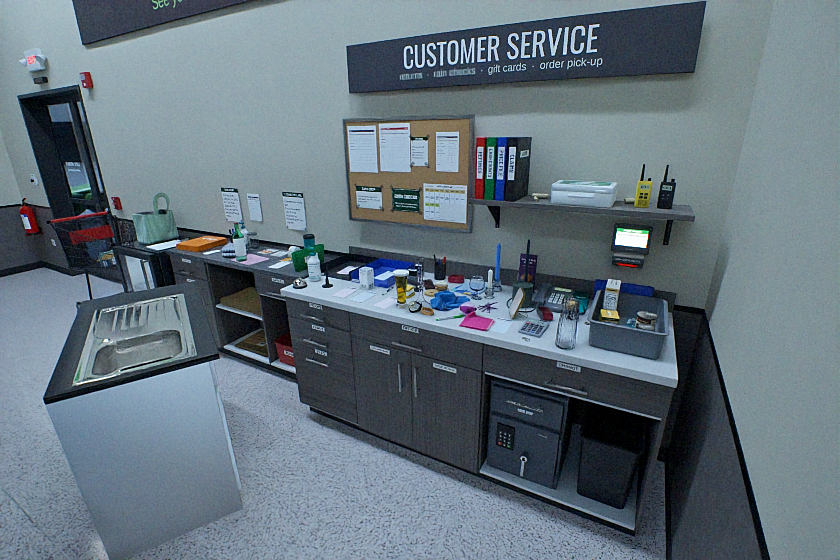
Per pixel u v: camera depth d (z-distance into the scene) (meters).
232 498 1.960
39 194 5.180
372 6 2.269
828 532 0.612
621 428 2.044
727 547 1.031
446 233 2.486
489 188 1.978
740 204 1.561
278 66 2.708
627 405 1.586
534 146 2.087
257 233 3.321
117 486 1.651
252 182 3.167
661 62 1.686
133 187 4.019
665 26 1.643
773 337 0.994
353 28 2.365
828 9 0.952
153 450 1.693
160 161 3.668
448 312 2.010
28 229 5.331
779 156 1.174
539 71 1.921
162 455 1.719
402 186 2.490
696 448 1.580
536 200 1.926
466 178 2.277
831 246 0.770
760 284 1.164
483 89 2.121
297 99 2.716
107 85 3.719
